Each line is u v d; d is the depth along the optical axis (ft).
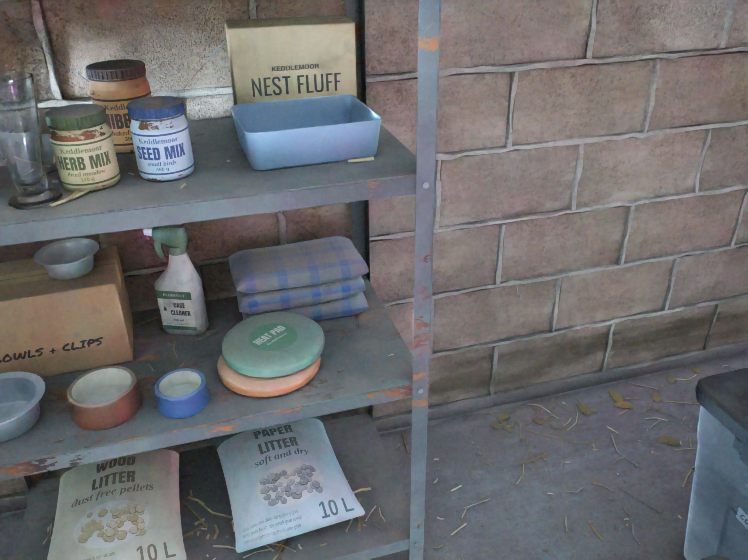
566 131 5.576
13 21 4.070
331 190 3.470
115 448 3.847
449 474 6.094
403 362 4.467
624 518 5.627
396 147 3.975
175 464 5.377
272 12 4.473
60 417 4.022
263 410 4.053
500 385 6.779
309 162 3.686
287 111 4.134
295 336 4.374
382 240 5.567
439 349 6.312
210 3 4.335
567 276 6.341
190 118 4.645
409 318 6.031
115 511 4.772
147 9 4.247
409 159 3.778
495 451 6.345
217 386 4.266
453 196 5.562
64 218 3.142
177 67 4.462
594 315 6.690
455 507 5.755
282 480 5.034
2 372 4.250
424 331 4.085
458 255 5.857
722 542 4.770
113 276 4.298
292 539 5.014
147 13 4.257
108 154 3.381
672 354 7.321
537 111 5.408
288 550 4.928
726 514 4.639
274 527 4.809
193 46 4.429
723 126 6.001
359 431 6.049
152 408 4.084
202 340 4.730
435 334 6.210
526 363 6.737
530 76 5.243
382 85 4.932
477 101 5.216
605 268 6.411
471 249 5.867
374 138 3.736
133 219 3.240
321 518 4.906
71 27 4.173
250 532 4.775
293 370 4.141
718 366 7.474
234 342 4.318
